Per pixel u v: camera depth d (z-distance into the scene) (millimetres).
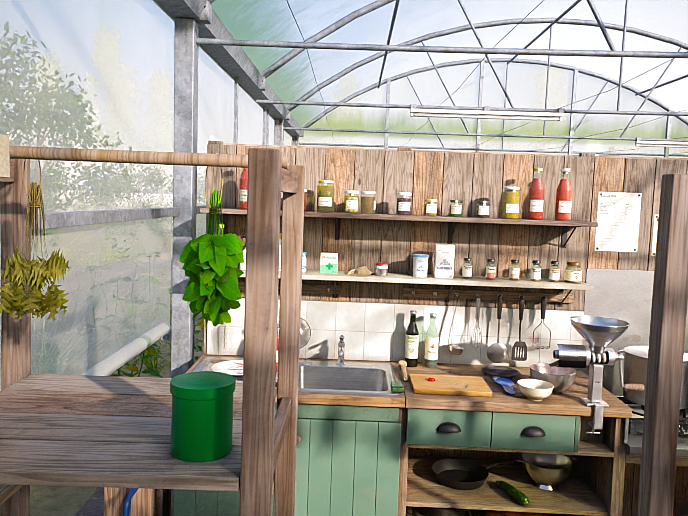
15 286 1244
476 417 2701
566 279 3101
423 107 5214
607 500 2783
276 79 5759
